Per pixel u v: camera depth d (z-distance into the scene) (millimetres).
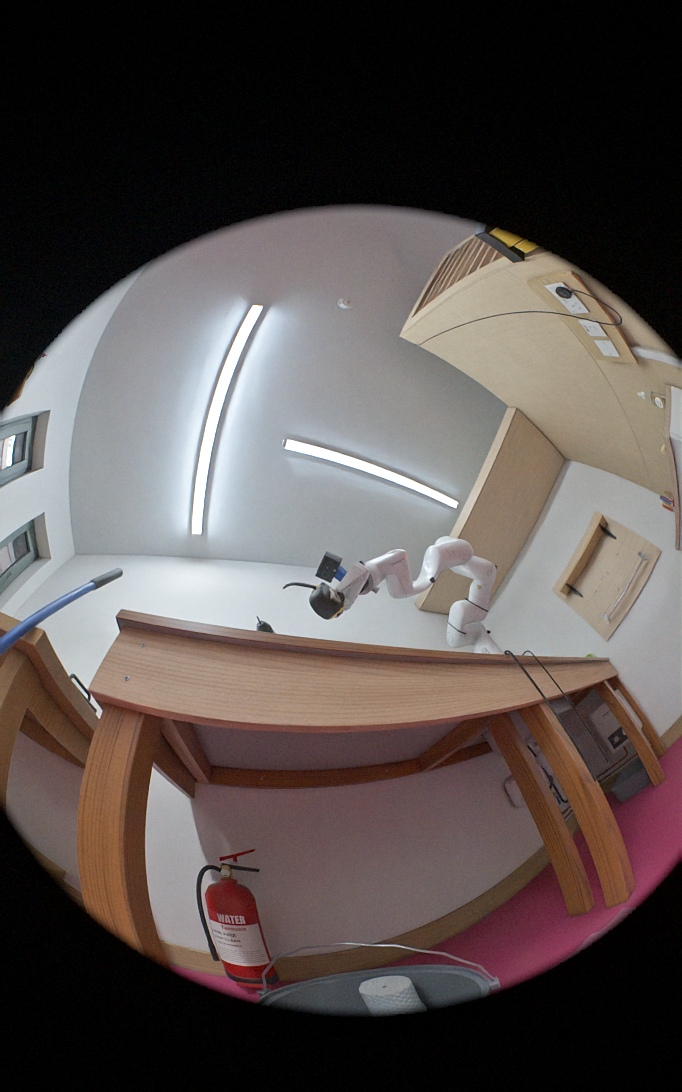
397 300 795
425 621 2089
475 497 1657
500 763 1055
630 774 642
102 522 1108
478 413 1694
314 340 962
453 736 797
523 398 1009
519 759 525
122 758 159
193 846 402
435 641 1876
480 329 542
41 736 260
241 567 1800
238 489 1515
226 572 1673
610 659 1125
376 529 2199
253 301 574
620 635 1074
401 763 916
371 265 477
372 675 400
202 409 1034
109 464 904
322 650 398
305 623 1527
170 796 503
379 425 1568
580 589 1427
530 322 317
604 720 943
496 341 582
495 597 2317
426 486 2079
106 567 1167
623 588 1067
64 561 947
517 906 285
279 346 923
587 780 316
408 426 1638
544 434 1324
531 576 1919
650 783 385
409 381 1364
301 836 579
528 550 1964
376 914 367
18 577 486
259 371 1011
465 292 311
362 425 1530
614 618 1127
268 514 1733
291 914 317
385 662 438
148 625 292
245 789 653
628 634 1012
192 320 505
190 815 487
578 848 440
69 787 257
